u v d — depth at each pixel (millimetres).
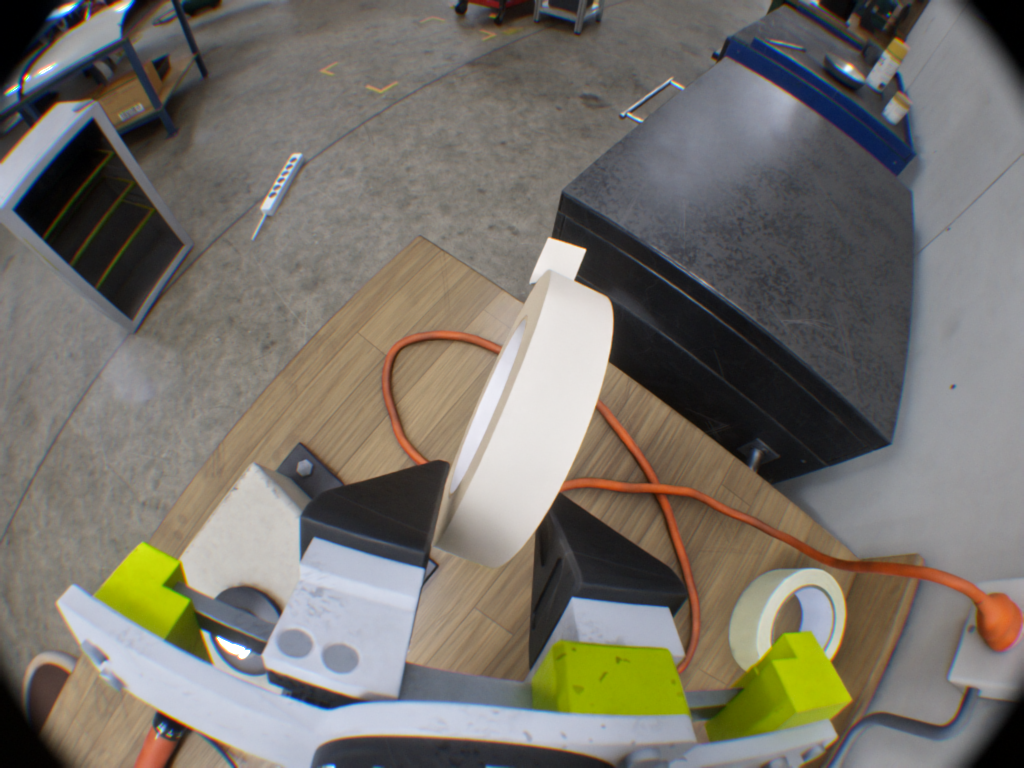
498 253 1582
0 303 1343
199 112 1905
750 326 439
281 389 397
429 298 444
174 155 1753
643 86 2138
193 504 347
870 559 356
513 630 338
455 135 1822
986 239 382
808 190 531
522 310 174
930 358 453
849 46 1001
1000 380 287
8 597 850
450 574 352
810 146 585
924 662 212
